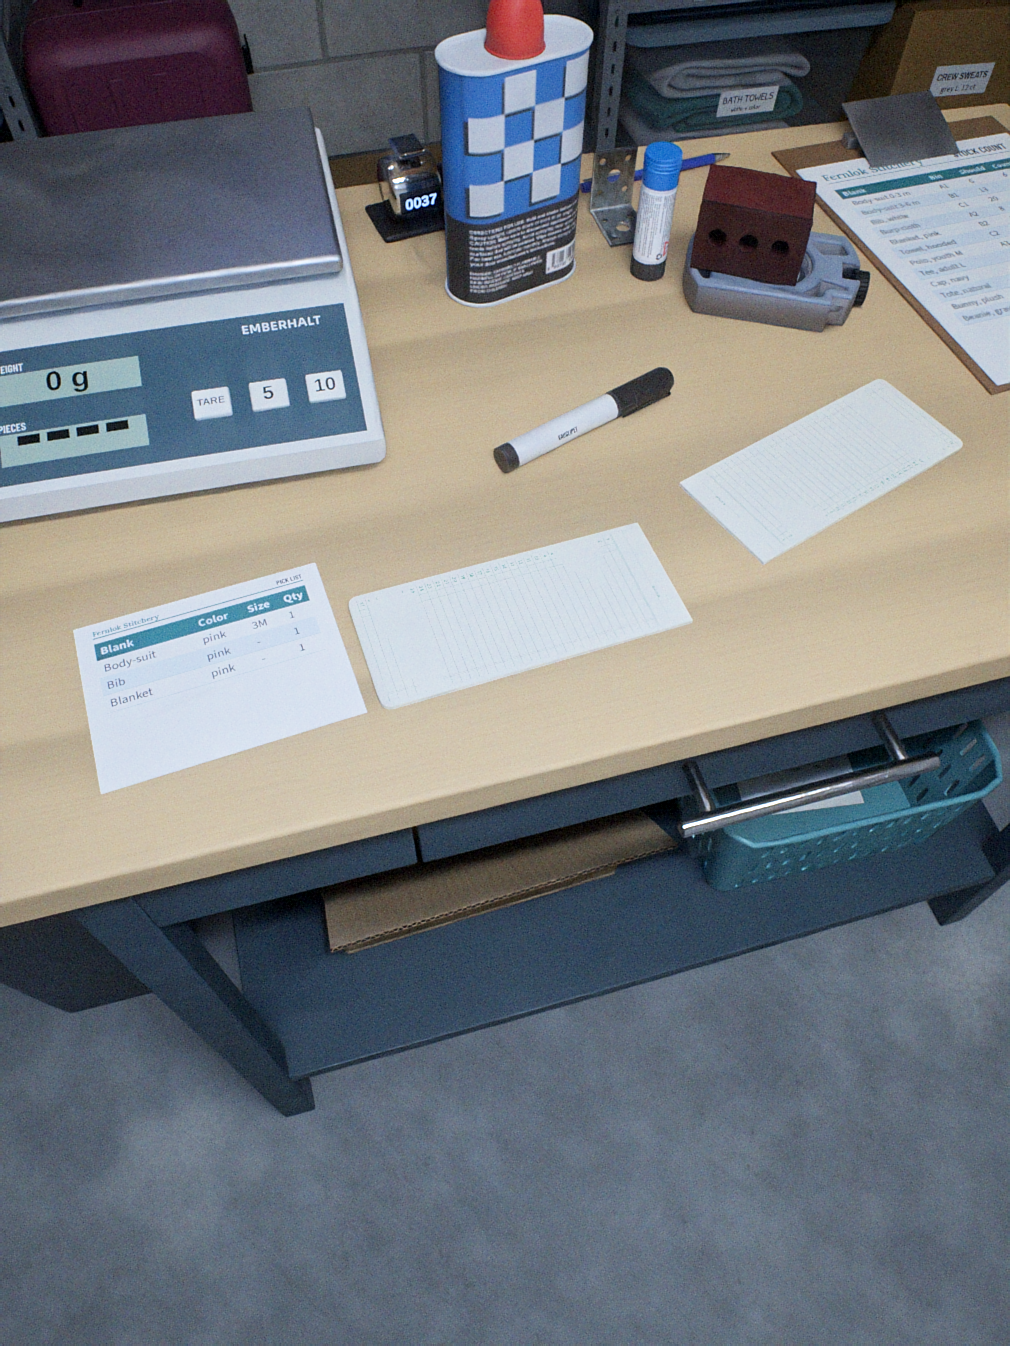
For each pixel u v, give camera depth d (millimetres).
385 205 758
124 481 577
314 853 567
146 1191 1063
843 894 1083
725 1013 1178
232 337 600
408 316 705
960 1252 1040
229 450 584
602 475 623
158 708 525
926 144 829
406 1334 995
